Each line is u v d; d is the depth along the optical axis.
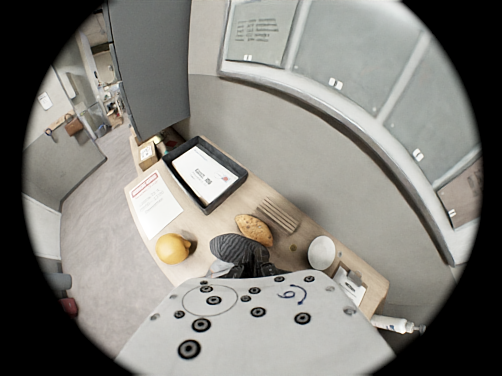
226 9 0.090
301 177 0.308
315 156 0.248
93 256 0.409
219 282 0.058
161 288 0.601
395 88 0.058
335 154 0.211
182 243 0.215
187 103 0.440
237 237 0.158
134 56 0.126
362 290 0.187
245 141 0.370
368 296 0.166
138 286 0.511
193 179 0.361
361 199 0.208
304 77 0.151
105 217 0.757
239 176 0.409
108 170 1.135
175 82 0.319
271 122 0.273
